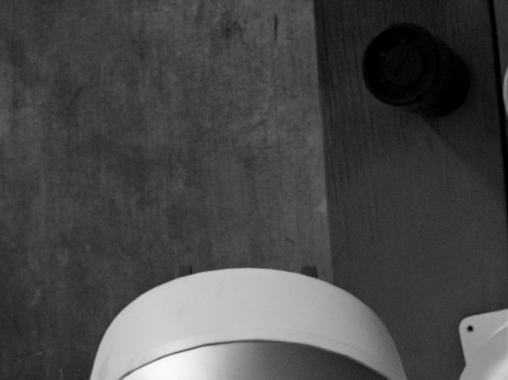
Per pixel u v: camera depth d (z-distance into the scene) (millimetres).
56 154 1869
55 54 1876
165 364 133
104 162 1800
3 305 1951
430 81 470
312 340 138
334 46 596
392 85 496
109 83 1797
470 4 547
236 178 1640
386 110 576
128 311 184
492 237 539
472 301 545
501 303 535
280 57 1595
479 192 544
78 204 1835
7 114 1949
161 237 1725
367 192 583
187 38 1699
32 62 1911
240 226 1634
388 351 174
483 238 542
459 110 551
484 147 543
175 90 1712
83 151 1830
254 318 165
